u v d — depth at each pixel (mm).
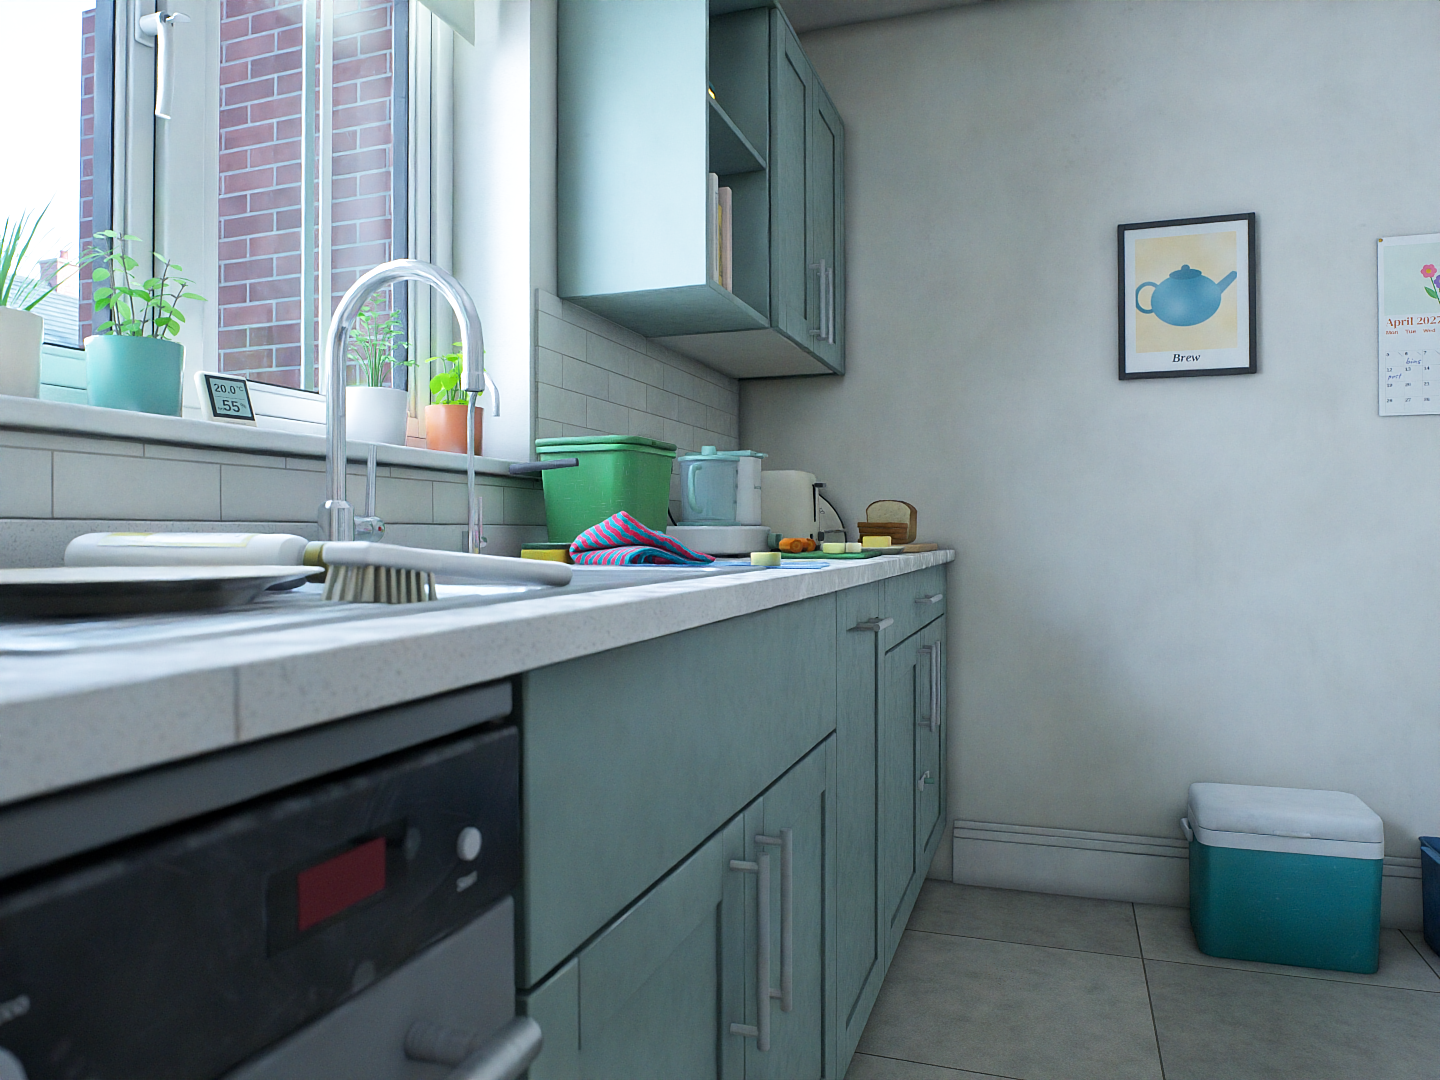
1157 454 2516
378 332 1502
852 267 2780
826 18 2744
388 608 554
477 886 527
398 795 464
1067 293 2588
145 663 348
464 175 1811
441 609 589
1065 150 2587
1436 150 2304
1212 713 2476
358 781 440
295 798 406
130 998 328
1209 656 2478
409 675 447
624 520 1354
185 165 1249
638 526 1359
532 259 1776
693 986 868
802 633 1208
